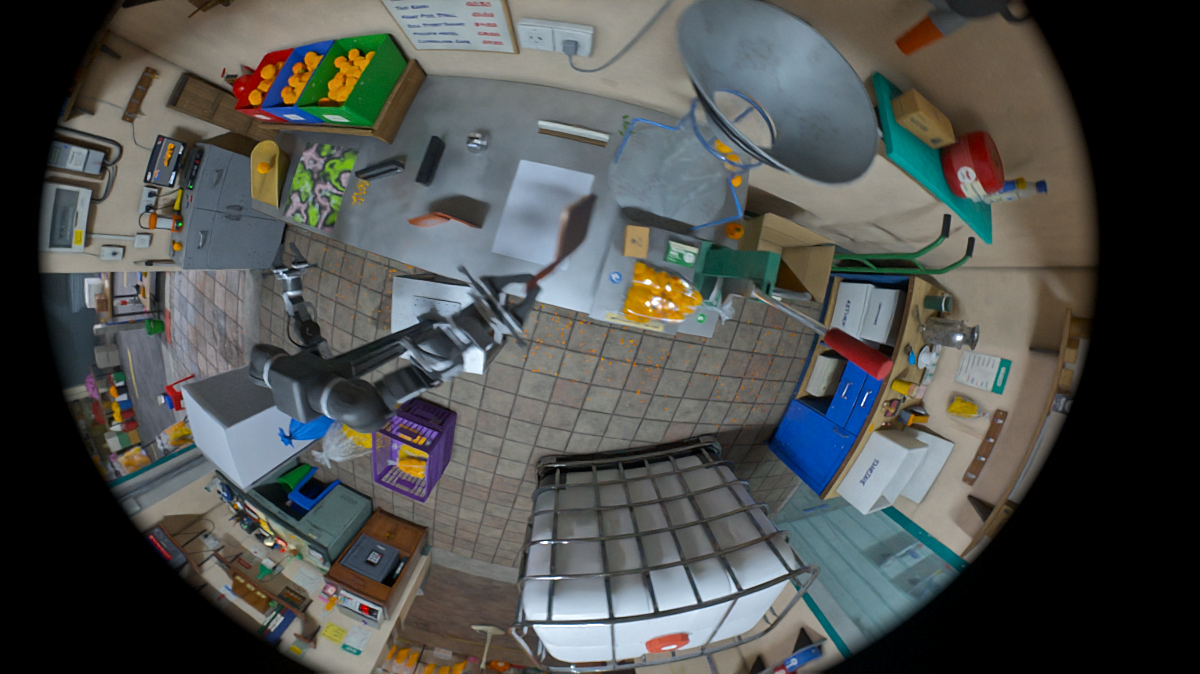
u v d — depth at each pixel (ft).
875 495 1.816
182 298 5.201
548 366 5.143
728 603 1.244
